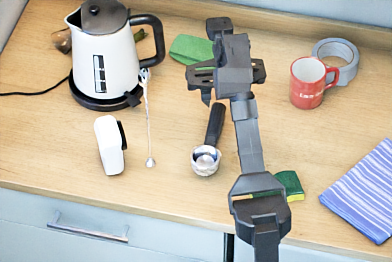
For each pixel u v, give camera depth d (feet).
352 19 8.089
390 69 8.032
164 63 8.106
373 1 7.901
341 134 7.616
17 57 8.170
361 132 7.626
